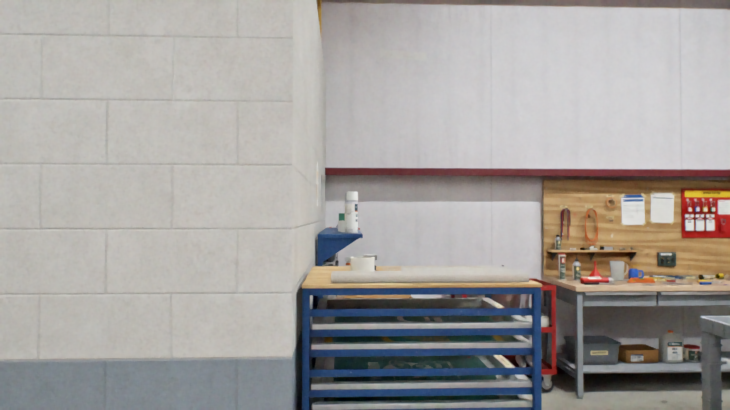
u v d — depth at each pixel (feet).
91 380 5.424
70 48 5.481
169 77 5.516
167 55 5.520
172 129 5.507
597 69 16.520
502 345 6.198
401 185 16.203
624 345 15.495
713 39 16.689
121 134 5.485
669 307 16.463
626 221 16.252
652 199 16.299
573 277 15.237
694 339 16.475
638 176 16.505
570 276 16.163
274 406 5.493
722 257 16.353
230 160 5.524
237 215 5.516
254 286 5.509
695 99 16.627
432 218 16.221
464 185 16.281
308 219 8.165
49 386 5.406
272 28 5.569
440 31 16.345
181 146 5.507
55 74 5.470
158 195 5.488
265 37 5.564
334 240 9.949
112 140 5.480
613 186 16.260
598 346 14.734
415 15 16.324
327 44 16.197
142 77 5.505
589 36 16.531
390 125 16.226
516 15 16.451
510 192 16.334
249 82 5.548
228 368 5.481
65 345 5.420
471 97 16.344
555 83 16.458
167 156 5.499
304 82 7.274
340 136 16.158
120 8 5.510
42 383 5.404
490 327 6.203
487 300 7.858
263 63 5.558
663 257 16.186
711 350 10.399
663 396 14.116
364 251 16.118
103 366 5.431
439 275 6.206
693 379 15.581
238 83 5.543
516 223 16.322
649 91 16.573
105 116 5.482
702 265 16.323
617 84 16.536
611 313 16.386
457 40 16.361
